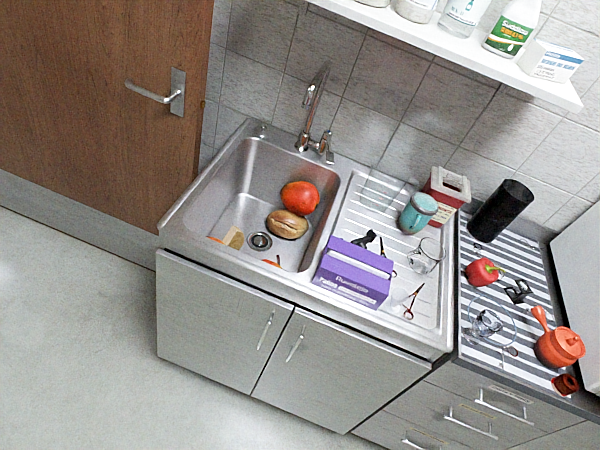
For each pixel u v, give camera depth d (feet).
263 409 5.180
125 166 4.614
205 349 4.363
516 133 3.701
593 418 3.077
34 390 4.609
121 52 3.581
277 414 5.187
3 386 4.549
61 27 3.586
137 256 5.889
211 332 4.035
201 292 3.549
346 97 3.953
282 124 4.383
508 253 4.090
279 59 3.886
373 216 3.926
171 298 3.791
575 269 3.722
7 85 4.281
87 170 4.868
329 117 4.157
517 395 3.297
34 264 5.632
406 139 4.072
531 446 3.830
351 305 3.098
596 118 3.414
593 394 3.169
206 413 4.958
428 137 3.986
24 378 4.661
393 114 3.929
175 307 3.893
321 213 4.550
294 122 4.321
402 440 4.314
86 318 5.330
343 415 4.490
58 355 4.930
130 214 5.229
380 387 3.781
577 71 3.219
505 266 3.936
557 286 3.957
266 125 4.426
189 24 3.215
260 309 3.452
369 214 3.930
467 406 3.658
